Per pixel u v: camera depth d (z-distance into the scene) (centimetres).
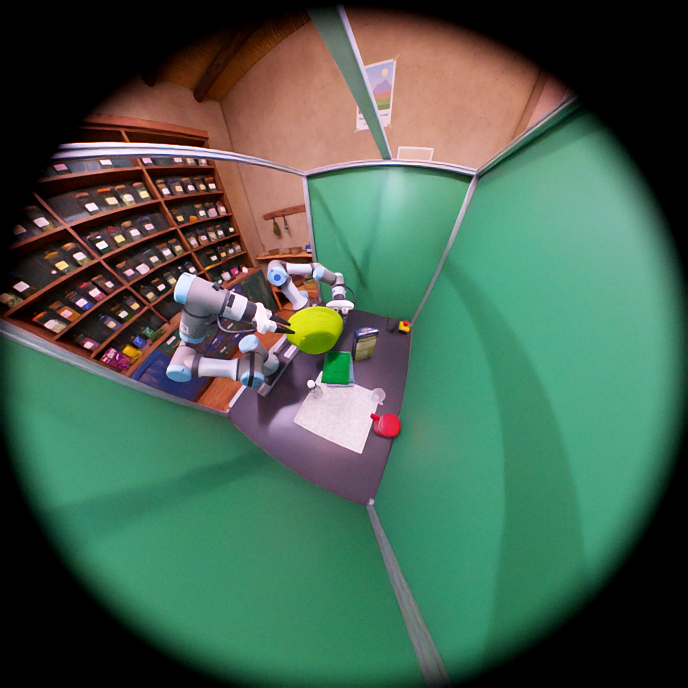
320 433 47.7
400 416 49.9
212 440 26.2
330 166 29.7
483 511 6.7
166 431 15.6
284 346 75.1
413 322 81.8
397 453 36.7
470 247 25.3
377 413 52.6
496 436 10.4
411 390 49.6
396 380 61.7
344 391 58.6
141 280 51.3
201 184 53.0
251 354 42.7
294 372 65.0
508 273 13.1
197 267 93.5
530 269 8.9
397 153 45.8
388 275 66.4
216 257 104.6
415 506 16.5
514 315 12.0
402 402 54.6
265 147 52.3
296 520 16.6
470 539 5.6
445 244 40.9
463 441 15.5
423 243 45.3
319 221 53.8
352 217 47.7
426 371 41.8
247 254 136.6
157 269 60.4
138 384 15.9
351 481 37.1
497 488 7.0
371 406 54.2
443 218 33.4
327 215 50.0
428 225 38.3
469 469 11.7
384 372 64.6
